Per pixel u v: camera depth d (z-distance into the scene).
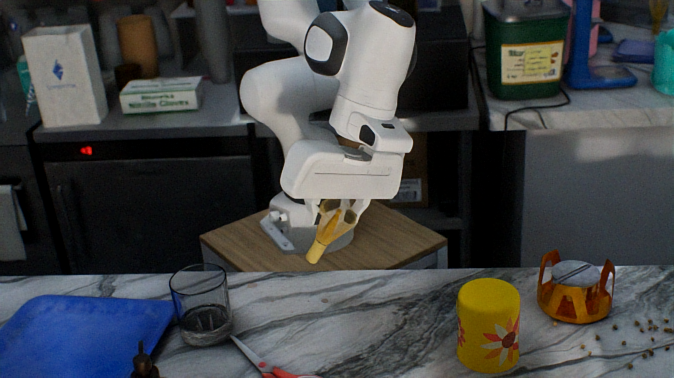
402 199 2.165
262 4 1.414
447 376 1.031
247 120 2.022
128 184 2.120
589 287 1.103
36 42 1.989
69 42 1.988
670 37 1.981
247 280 1.281
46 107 2.068
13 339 1.171
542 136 1.910
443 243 1.555
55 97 2.055
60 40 1.986
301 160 1.038
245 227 1.663
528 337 1.092
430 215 2.133
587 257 2.052
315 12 1.419
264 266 1.513
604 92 1.953
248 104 1.397
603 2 2.778
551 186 1.969
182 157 2.078
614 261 2.051
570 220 2.007
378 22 1.009
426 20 2.088
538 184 1.969
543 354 1.057
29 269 2.274
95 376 1.081
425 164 2.116
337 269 1.484
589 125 1.866
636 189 1.953
